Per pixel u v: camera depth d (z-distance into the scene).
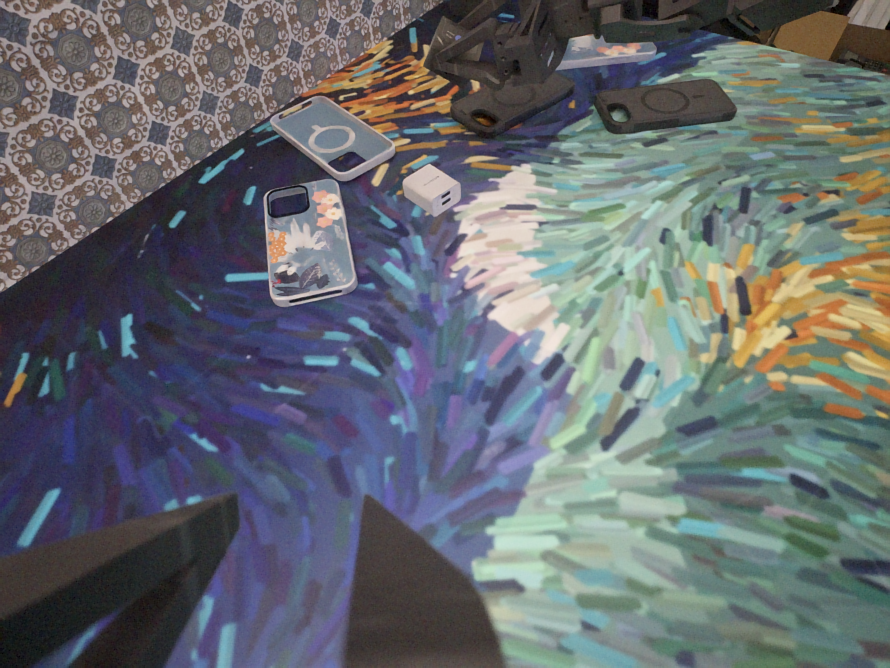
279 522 0.394
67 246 0.577
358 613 0.075
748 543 0.369
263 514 0.398
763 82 0.691
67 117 0.522
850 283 0.495
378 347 0.481
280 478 0.414
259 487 0.411
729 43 0.751
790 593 0.350
